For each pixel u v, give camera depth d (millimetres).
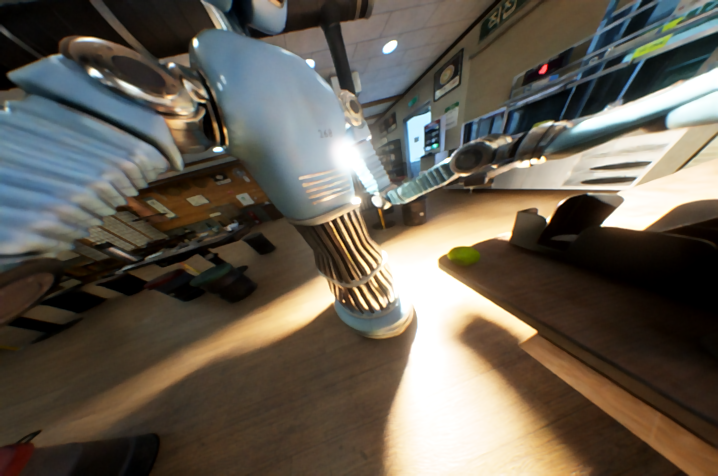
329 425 532
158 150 174
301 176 294
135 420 710
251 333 1005
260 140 234
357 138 378
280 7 220
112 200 156
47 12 735
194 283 1169
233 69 186
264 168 272
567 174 1477
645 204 326
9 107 113
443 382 555
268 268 1882
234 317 1200
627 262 188
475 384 529
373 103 3193
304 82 246
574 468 362
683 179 372
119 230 4268
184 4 811
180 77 171
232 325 1122
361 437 489
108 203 152
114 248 1361
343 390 609
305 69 246
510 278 249
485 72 1963
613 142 1370
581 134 153
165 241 4104
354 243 471
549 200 1577
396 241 1642
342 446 483
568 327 173
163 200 4817
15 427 838
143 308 1783
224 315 1256
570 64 1382
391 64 2178
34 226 109
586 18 1269
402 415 509
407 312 676
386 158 4613
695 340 140
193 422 644
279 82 222
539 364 532
